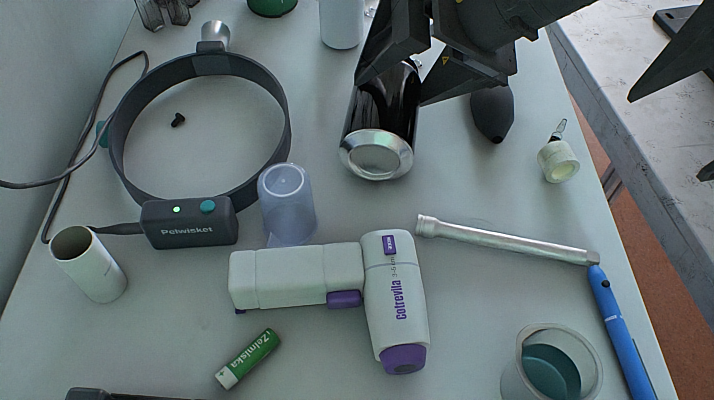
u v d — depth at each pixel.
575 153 0.492
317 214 0.445
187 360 0.368
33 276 0.406
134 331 0.380
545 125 0.514
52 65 0.507
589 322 0.389
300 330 0.382
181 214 0.392
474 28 0.388
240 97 0.531
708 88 0.620
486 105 0.478
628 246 1.465
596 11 0.712
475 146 0.495
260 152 0.487
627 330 0.373
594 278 0.399
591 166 0.482
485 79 0.450
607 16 0.705
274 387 0.357
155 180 0.465
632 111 0.594
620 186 1.153
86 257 0.347
